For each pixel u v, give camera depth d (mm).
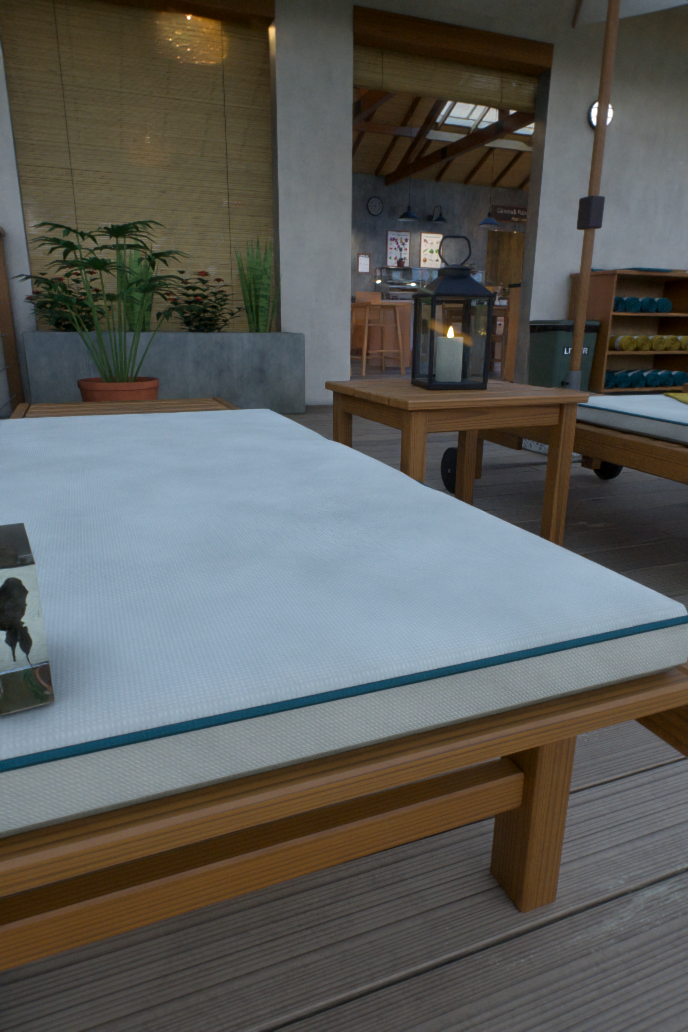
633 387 5062
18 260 3711
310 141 4104
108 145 3890
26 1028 540
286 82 3961
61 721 321
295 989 574
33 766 309
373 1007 560
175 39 3866
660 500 2194
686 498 2224
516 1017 553
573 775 851
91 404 1971
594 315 4867
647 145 4993
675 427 1410
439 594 472
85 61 3737
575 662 432
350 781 373
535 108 4777
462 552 556
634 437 1498
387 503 708
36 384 3581
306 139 4092
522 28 4395
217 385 3939
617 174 4967
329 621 429
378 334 8644
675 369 5368
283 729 358
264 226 4338
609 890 679
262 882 529
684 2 3353
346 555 548
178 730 330
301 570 514
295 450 987
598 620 440
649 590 488
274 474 833
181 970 590
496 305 7176
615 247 5141
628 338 4904
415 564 529
